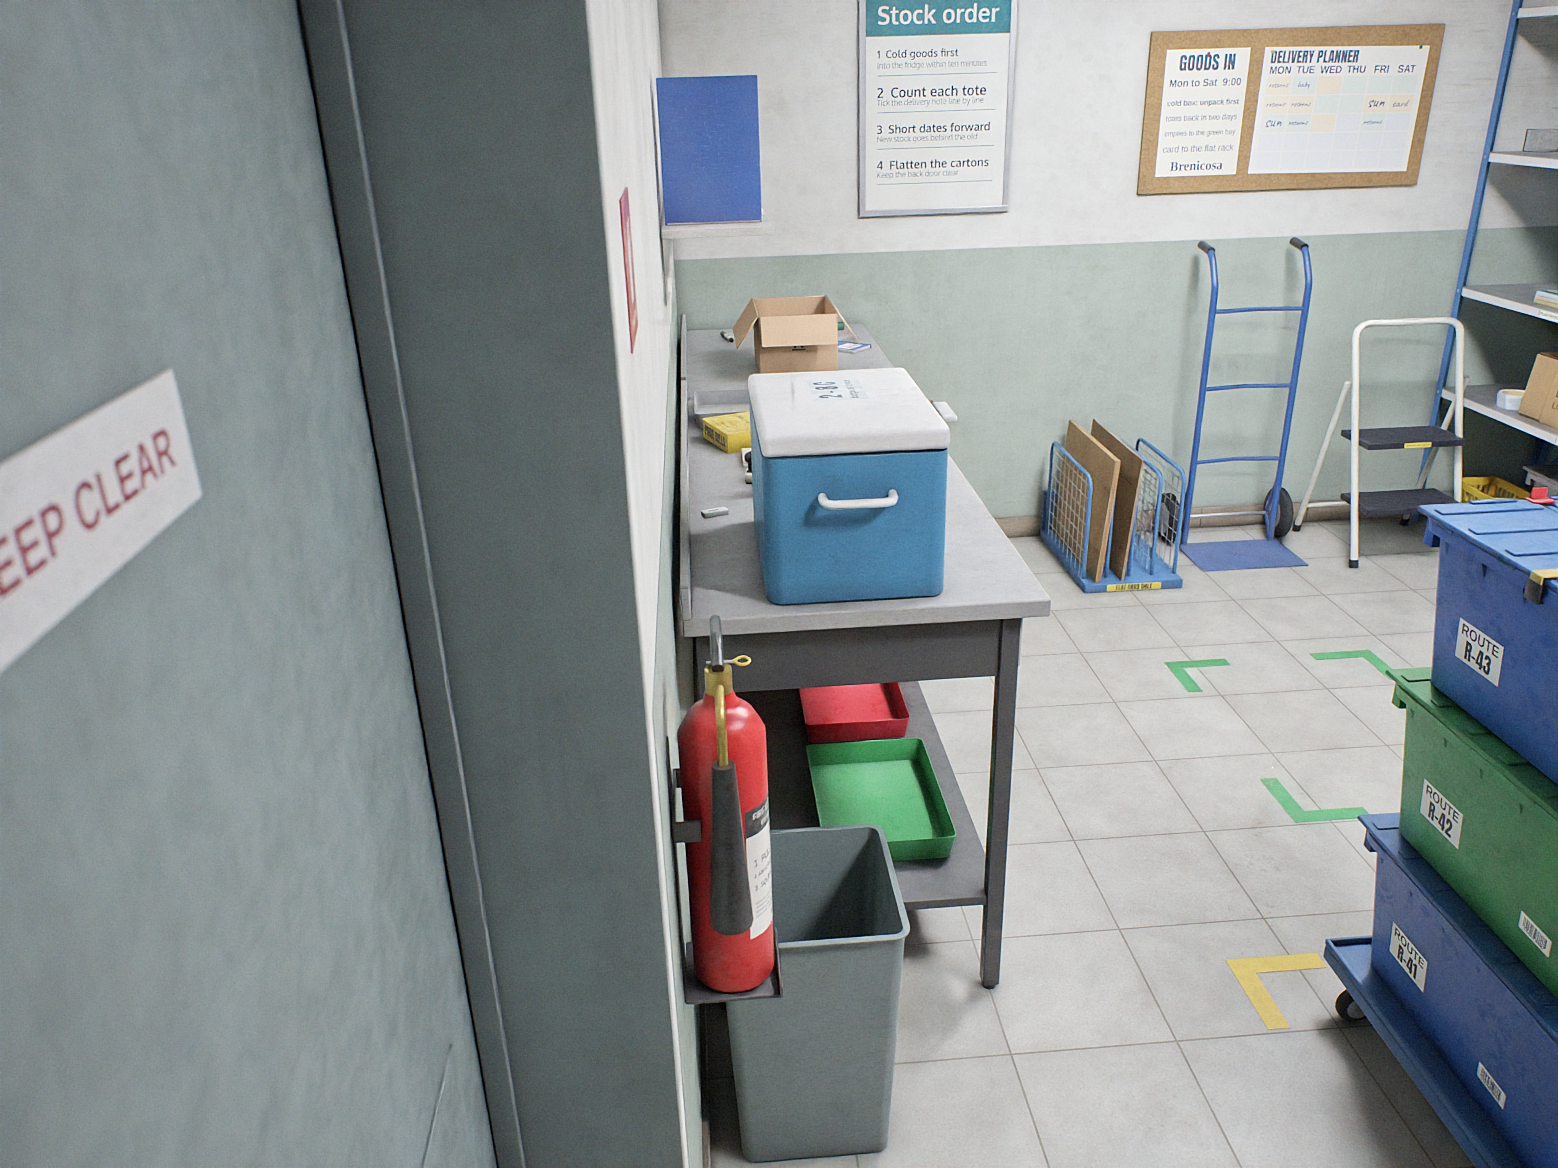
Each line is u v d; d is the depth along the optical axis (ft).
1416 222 14.490
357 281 3.080
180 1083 1.910
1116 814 9.854
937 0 13.058
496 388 3.259
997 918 7.776
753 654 6.884
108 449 1.773
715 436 9.732
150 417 1.914
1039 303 14.520
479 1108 4.139
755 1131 6.672
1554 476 13.767
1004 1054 7.493
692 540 7.792
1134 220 14.214
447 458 3.326
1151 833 9.598
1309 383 15.206
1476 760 6.095
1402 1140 6.819
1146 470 14.856
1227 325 14.816
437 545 3.426
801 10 13.024
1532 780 5.785
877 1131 6.751
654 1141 4.427
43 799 1.569
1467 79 13.866
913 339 14.576
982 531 7.801
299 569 2.597
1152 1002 7.873
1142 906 8.771
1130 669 12.203
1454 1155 6.717
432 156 3.011
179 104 2.113
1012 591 6.897
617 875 3.935
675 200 8.437
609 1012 4.165
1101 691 11.791
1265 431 15.422
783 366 11.798
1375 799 9.953
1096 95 13.616
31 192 1.621
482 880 3.901
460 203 3.061
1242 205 14.243
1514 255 14.747
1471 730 6.202
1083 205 14.097
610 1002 4.147
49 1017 1.555
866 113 13.465
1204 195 14.161
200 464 2.117
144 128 1.971
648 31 8.468
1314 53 13.580
